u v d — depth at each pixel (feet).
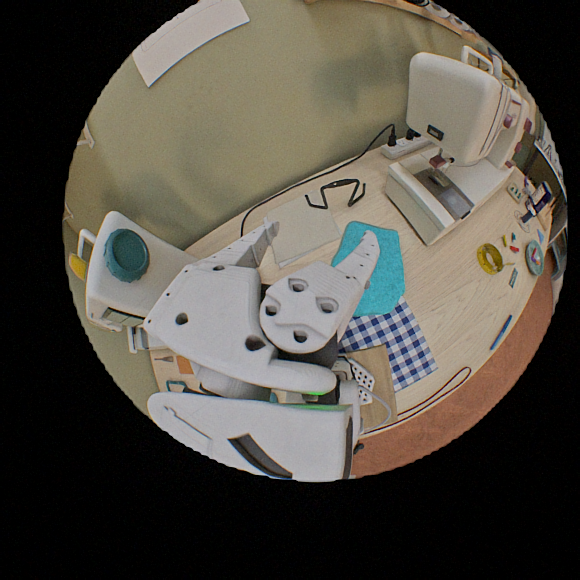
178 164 0.838
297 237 1.120
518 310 0.388
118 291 0.254
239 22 0.311
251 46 0.482
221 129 0.829
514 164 0.834
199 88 0.552
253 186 1.319
